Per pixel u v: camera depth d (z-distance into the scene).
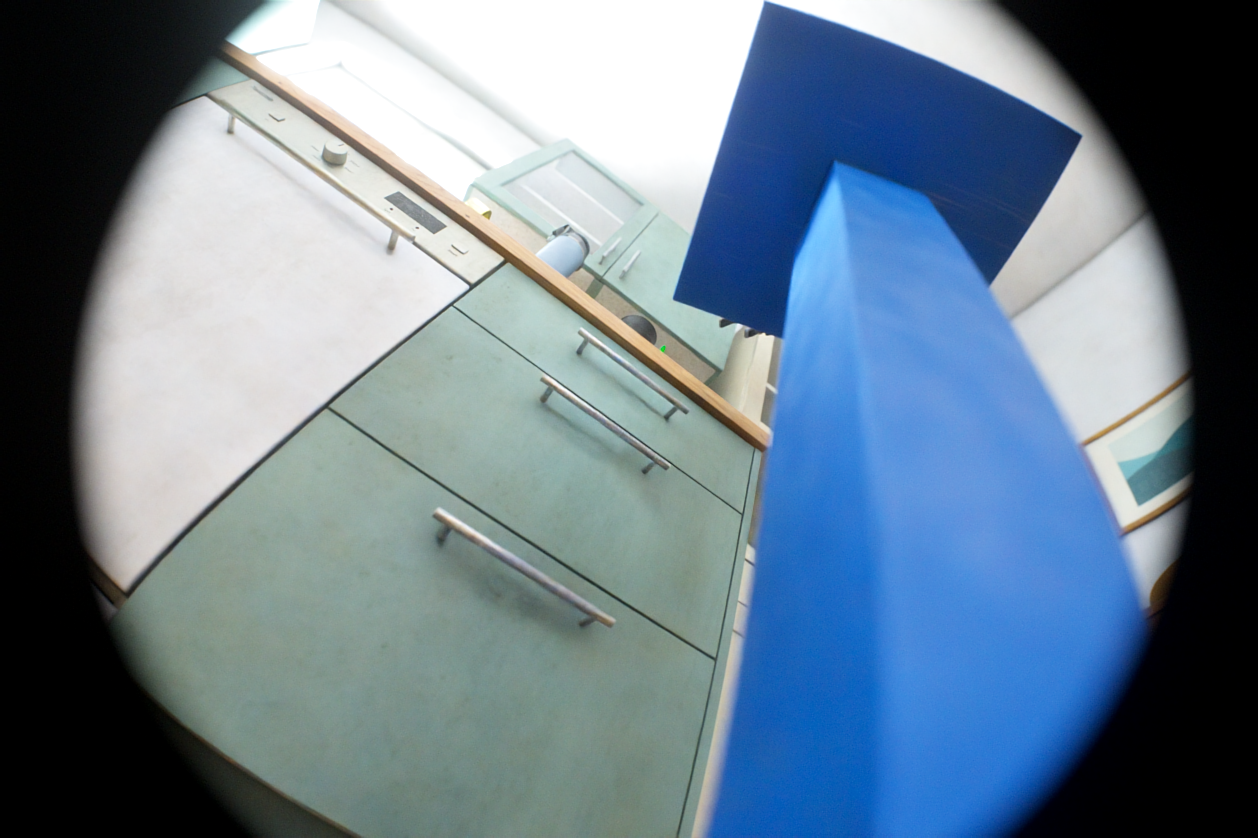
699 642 0.635
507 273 0.832
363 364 0.589
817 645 0.125
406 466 0.550
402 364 0.620
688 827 0.491
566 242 1.030
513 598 0.535
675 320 1.569
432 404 0.613
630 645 0.580
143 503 0.382
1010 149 0.409
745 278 0.577
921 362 0.188
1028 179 0.419
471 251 0.807
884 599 0.104
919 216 0.374
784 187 0.501
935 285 0.259
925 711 0.087
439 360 0.656
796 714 0.120
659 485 0.753
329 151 0.724
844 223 0.304
